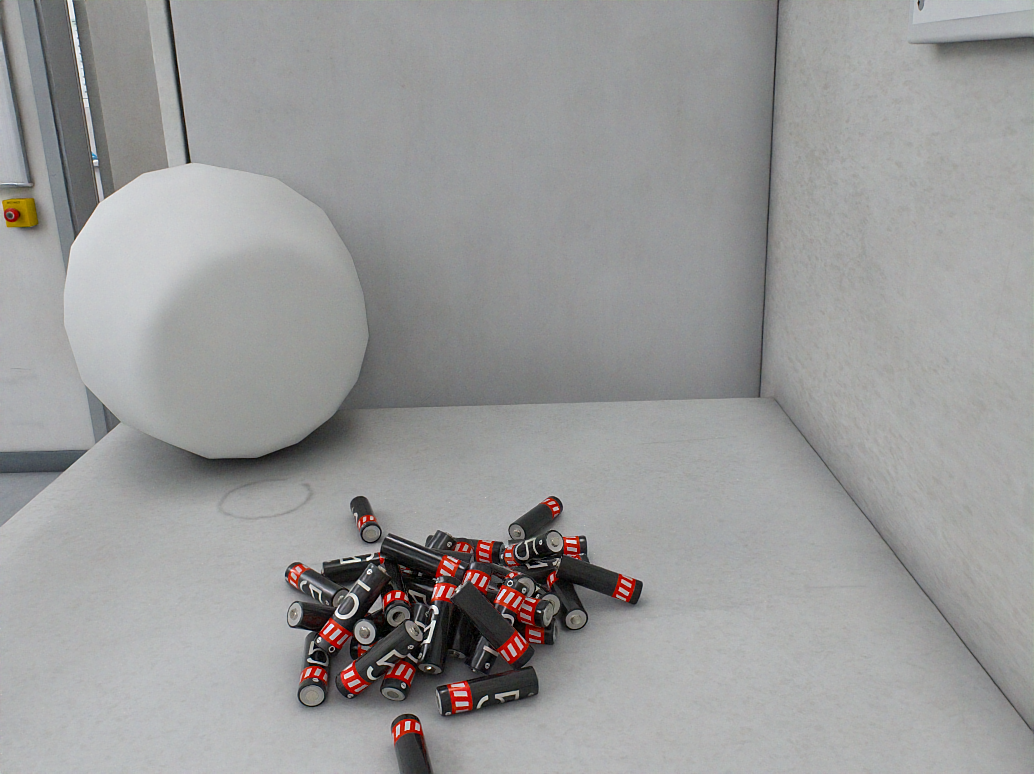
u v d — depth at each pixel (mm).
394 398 963
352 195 903
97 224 729
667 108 879
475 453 796
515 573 540
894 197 599
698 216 909
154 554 642
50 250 2996
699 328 942
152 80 3495
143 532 674
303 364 751
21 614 574
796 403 833
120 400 718
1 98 2842
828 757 435
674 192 902
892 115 598
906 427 590
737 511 678
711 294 932
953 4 470
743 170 896
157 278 675
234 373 720
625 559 616
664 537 643
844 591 571
